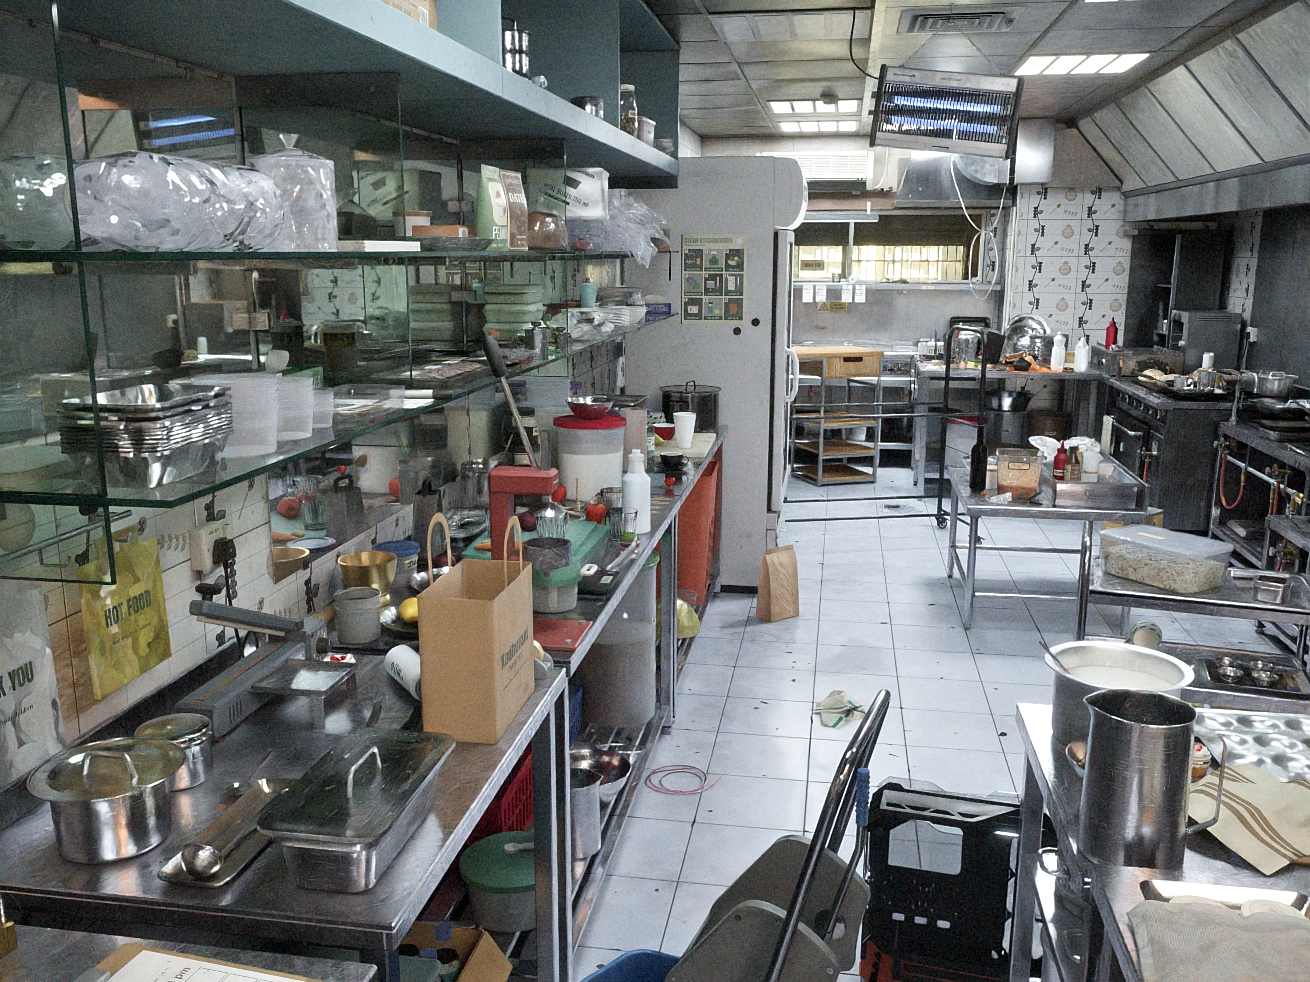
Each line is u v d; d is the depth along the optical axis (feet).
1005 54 17.638
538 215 10.899
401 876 5.009
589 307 14.505
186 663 7.092
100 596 5.832
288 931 4.750
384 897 4.847
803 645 16.246
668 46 16.541
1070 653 7.174
